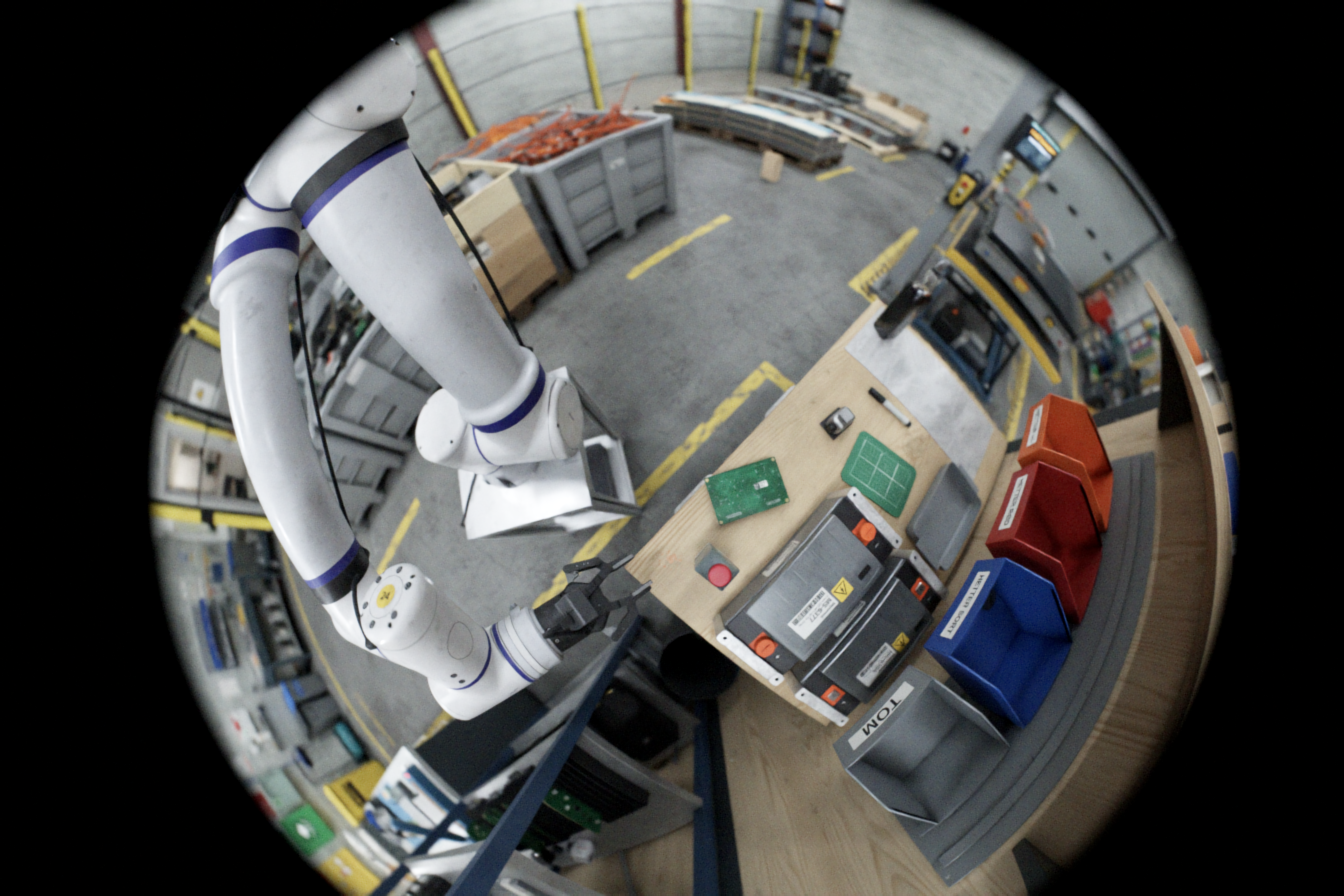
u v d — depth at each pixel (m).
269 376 0.078
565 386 0.511
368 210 0.080
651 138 1.045
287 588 1.341
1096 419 0.277
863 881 0.123
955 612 0.283
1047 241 0.958
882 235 1.776
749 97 2.330
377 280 0.141
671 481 1.503
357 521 1.324
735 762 0.628
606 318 1.627
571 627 0.326
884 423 0.611
